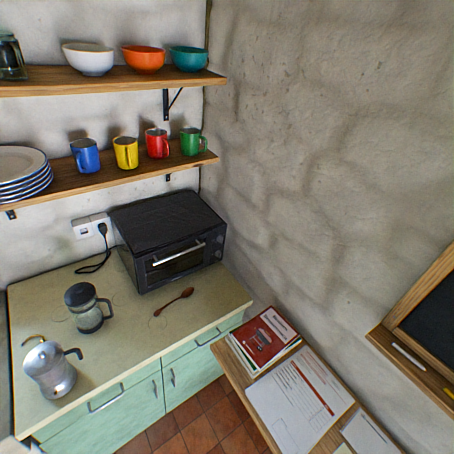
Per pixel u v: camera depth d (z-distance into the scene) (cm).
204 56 86.1
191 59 84.6
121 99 97.6
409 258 63.3
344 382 93.4
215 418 156.3
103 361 93.0
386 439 81.4
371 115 61.1
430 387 61.2
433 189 55.6
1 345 96.7
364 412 85.9
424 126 53.6
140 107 102.9
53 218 109.0
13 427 81.5
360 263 74.2
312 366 95.5
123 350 96.4
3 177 73.1
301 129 77.9
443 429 69.7
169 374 118.6
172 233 109.7
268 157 92.8
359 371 86.2
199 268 124.6
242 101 94.8
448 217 54.1
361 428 82.6
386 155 60.4
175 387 131.8
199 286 120.8
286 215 93.9
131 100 99.6
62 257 121.1
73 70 78.1
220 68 101.5
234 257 133.7
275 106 84.1
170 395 134.2
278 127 85.0
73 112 91.0
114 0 80.9
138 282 107.0
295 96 76.2
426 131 53.4
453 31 47.4
